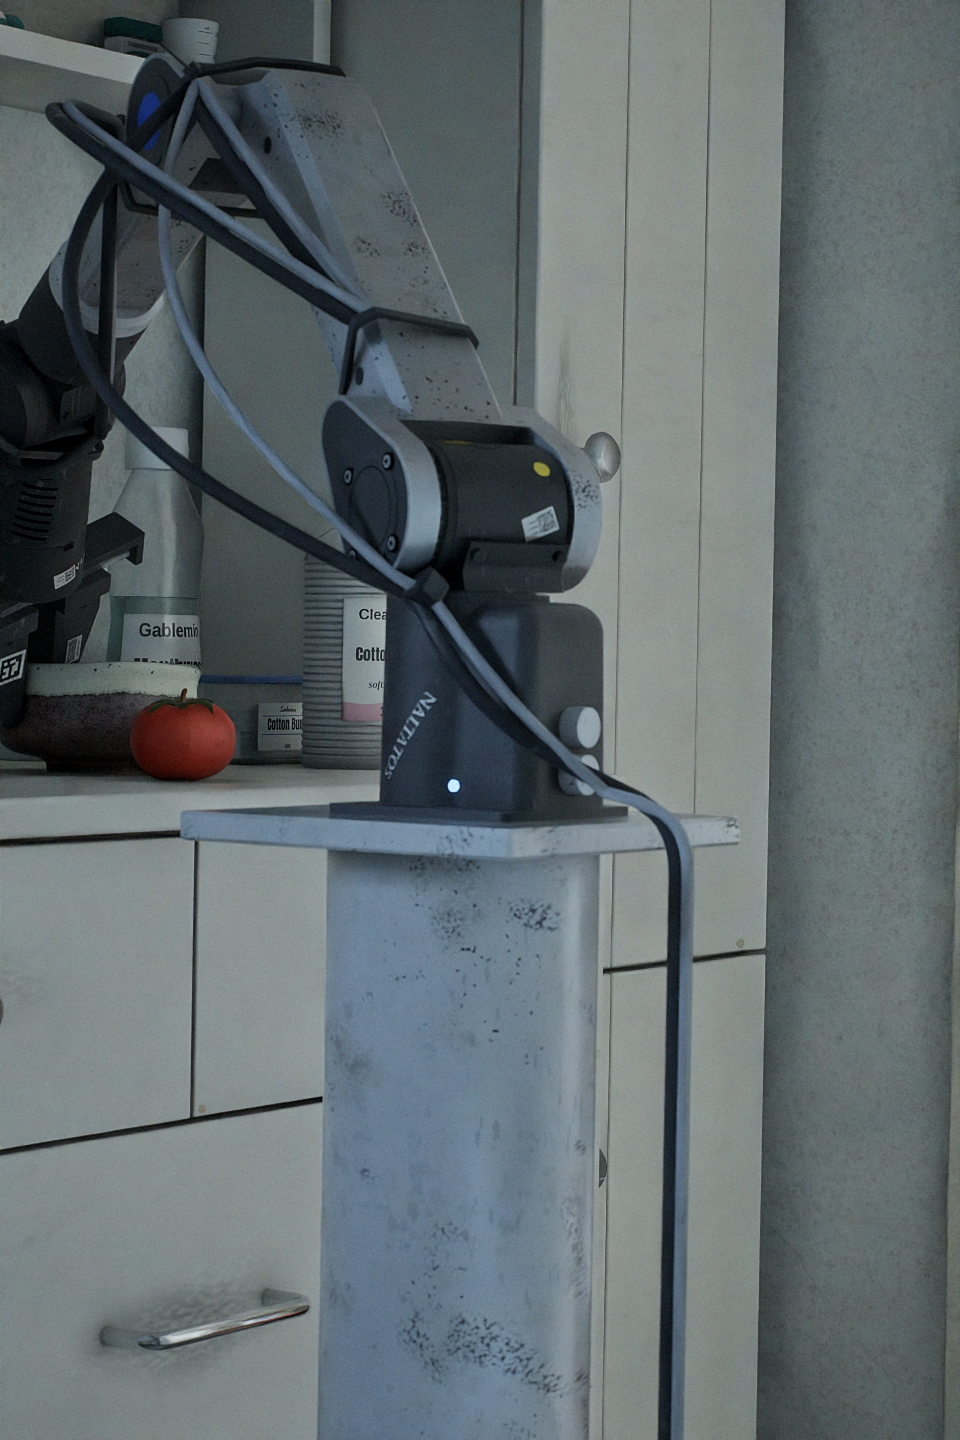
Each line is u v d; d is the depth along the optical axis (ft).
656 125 7.388
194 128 4.892
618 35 7.253
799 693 7.955
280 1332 5.887
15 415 5.641
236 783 5.940
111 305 5.291
